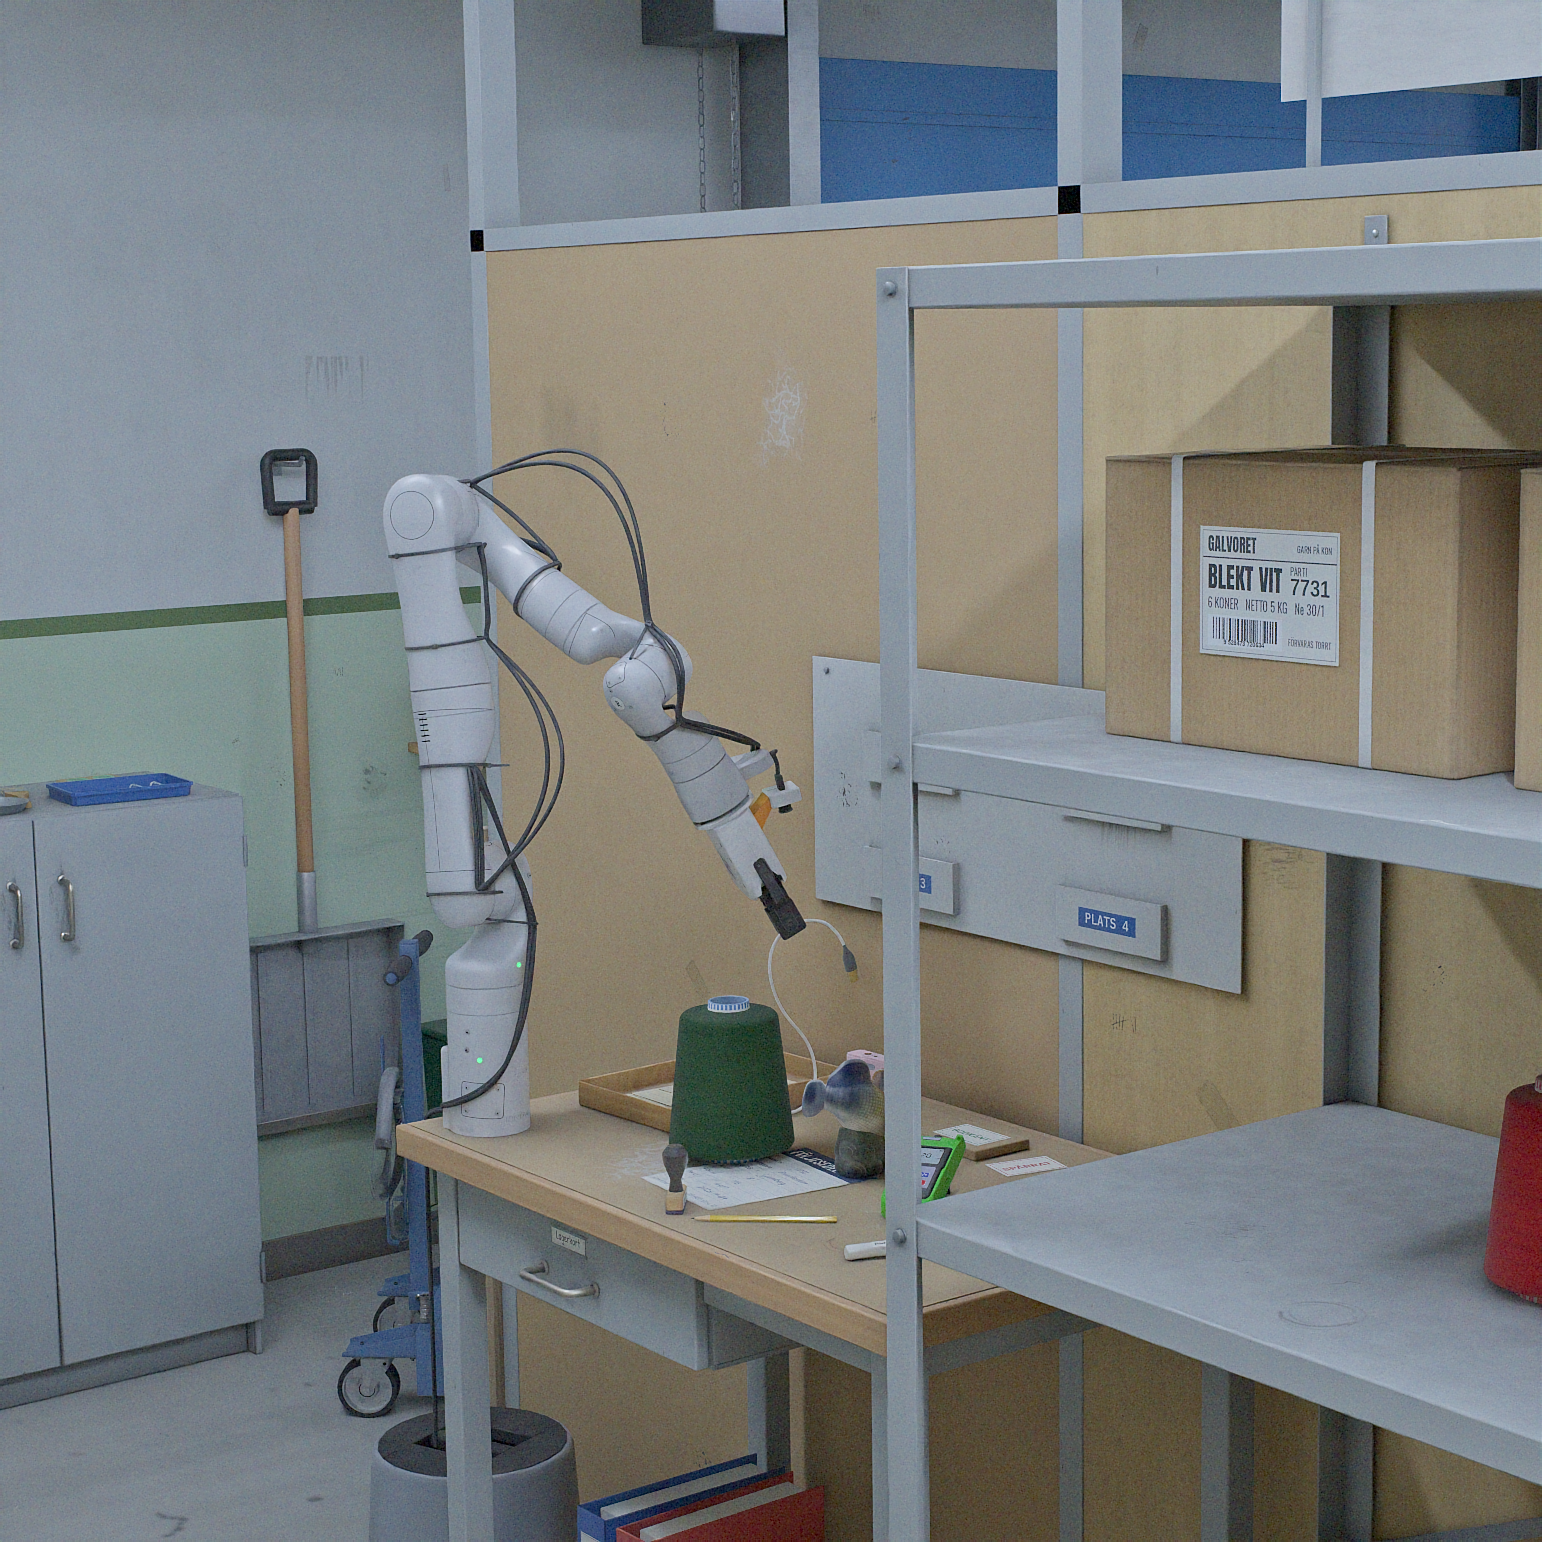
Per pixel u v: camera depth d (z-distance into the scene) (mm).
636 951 3981
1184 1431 3213
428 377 5888
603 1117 3428
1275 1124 2862
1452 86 7615
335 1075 5878
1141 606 2493
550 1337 4264
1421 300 2433
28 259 5361
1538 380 2693
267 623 5731
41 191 5362
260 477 5689
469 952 3355
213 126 5551
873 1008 3578
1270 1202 2606
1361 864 2910
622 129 6101
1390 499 2269
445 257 5882
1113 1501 3318
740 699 3732
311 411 5739
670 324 3771
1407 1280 2386
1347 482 2301
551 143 6001
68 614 5482
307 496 5689
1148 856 3155
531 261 4016
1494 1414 2089
